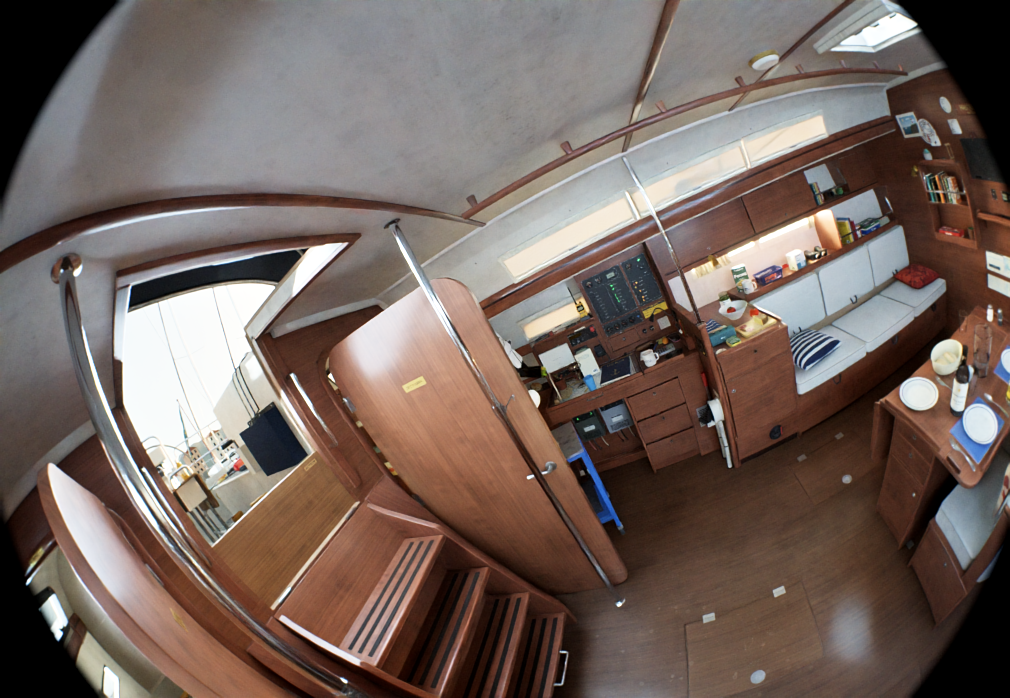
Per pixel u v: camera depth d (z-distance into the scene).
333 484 1.255
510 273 1.904
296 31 0.166
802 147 1.144
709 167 1.391
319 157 0.435
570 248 1.788
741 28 0.365
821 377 1.399
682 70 0.616
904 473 0.556
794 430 1.570
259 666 0.505
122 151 0.112
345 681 0.272
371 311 1.924
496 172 1.005
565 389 2.439
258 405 1.514
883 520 0.690
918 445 0.474
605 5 0.302
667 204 1.566
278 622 0.672
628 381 2.020
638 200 1.577
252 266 1.708
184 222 0.311
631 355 2.360
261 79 0.200
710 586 1.176
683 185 1.486
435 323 1.188
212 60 0.123
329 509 1.176
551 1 0.277
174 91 0.117
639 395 2.038
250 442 1.505
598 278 2.295
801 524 1.102
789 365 1.459
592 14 0.326
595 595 1.522
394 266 1.525
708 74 0.661
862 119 0.811
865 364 1.279
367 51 0.261
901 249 1.197
